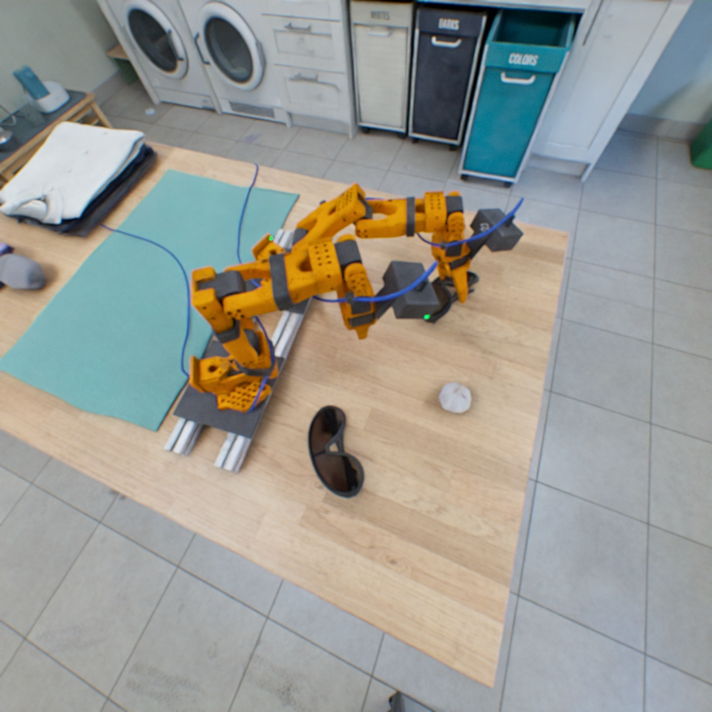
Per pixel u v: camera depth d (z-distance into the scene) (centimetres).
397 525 48.7
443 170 217.9
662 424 138.1
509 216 45.2
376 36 187.2
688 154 209.2
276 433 56.1
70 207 78.1
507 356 59.5
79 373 63.4
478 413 55.3
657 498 126.3
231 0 195.7
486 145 185.8
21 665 116.4
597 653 107.8
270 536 49.2
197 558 127.5
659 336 155.6
